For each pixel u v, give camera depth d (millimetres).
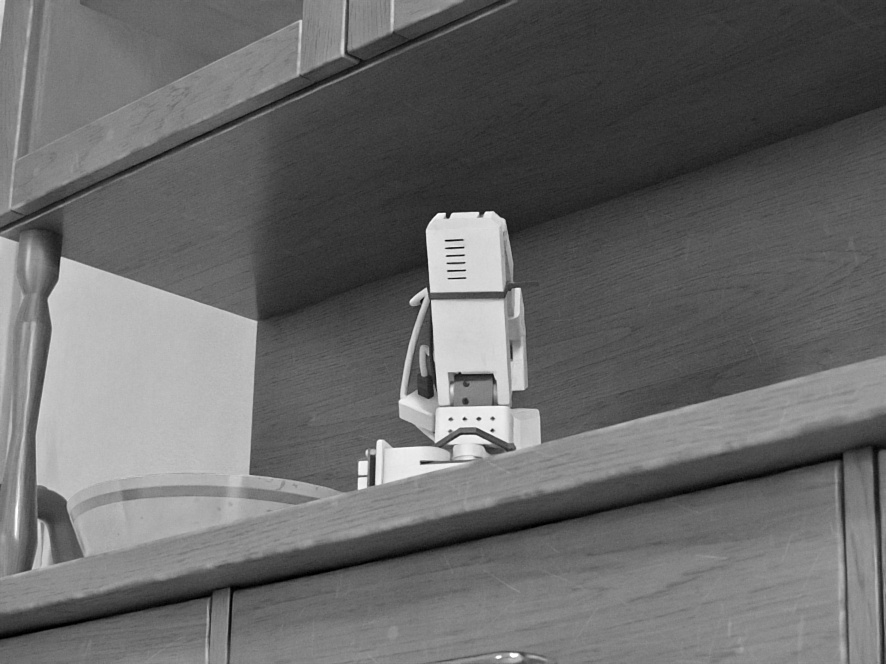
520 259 1892
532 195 1825
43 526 2374
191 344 2271
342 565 1321
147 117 1765
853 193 1637
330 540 1265
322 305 2080
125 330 2370
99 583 1424
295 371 2085
